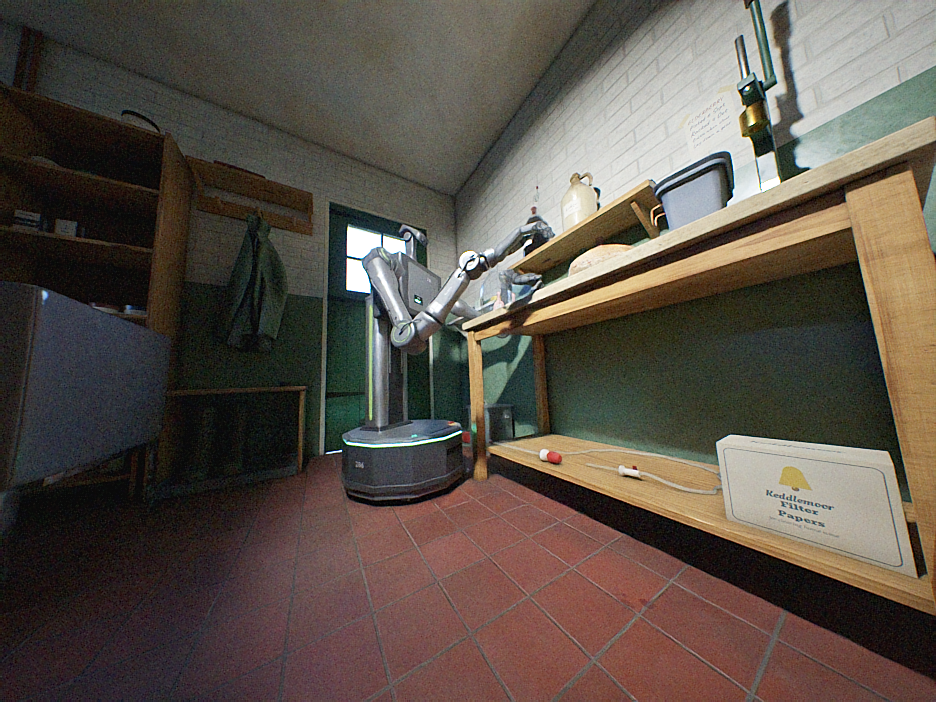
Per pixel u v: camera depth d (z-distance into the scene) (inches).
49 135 51.03
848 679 15.07
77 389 24.97
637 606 20.38
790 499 18.36
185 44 55.07
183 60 57.70
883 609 19.31
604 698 14.63
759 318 31.36
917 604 13.50
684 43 38.52
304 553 28.59
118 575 26.26
